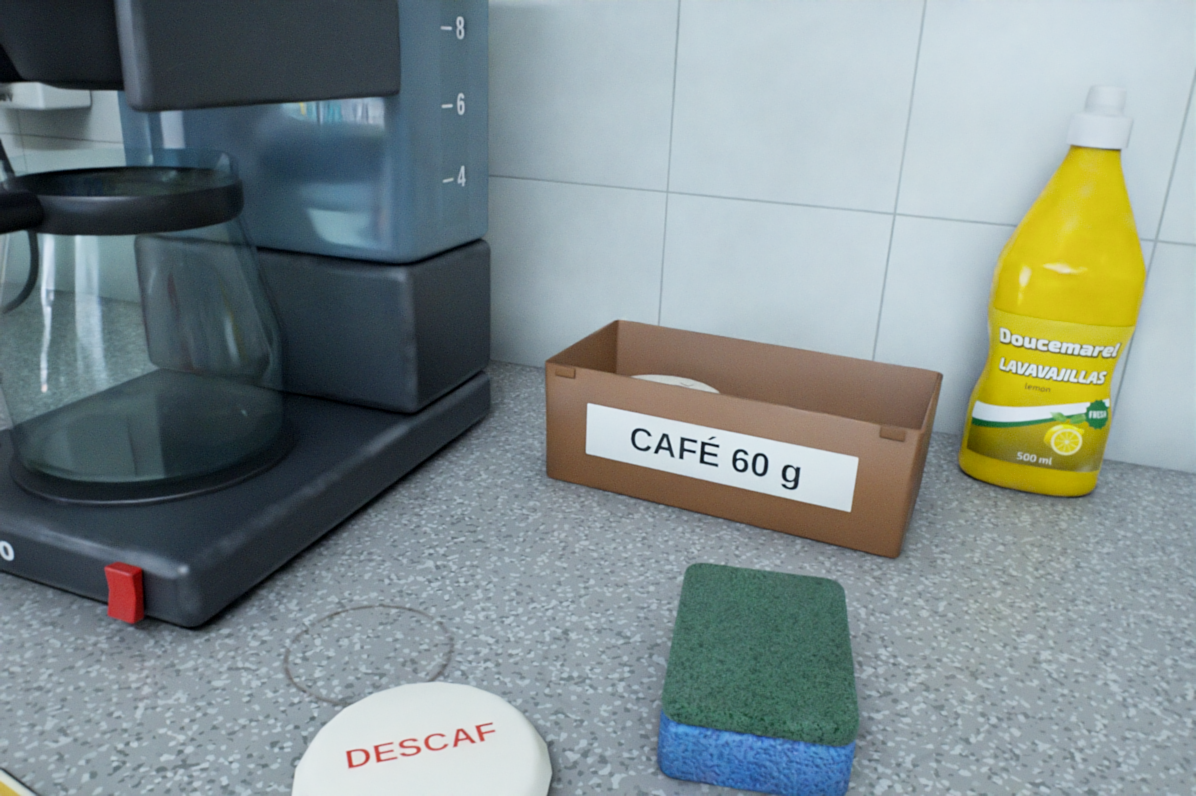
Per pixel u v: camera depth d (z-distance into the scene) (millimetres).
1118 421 581
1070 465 524
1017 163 554
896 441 440
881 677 373
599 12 611
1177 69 511
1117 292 488
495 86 652
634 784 313
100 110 779
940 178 572
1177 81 513
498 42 641
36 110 804
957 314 594
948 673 377
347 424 501
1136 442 582
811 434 456
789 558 459
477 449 565
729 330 651
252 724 332
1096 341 499
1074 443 519
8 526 392
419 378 508
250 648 373
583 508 499
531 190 668
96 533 382
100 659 362
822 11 564
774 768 305
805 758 302
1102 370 508
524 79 643
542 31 628
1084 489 531
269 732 329
